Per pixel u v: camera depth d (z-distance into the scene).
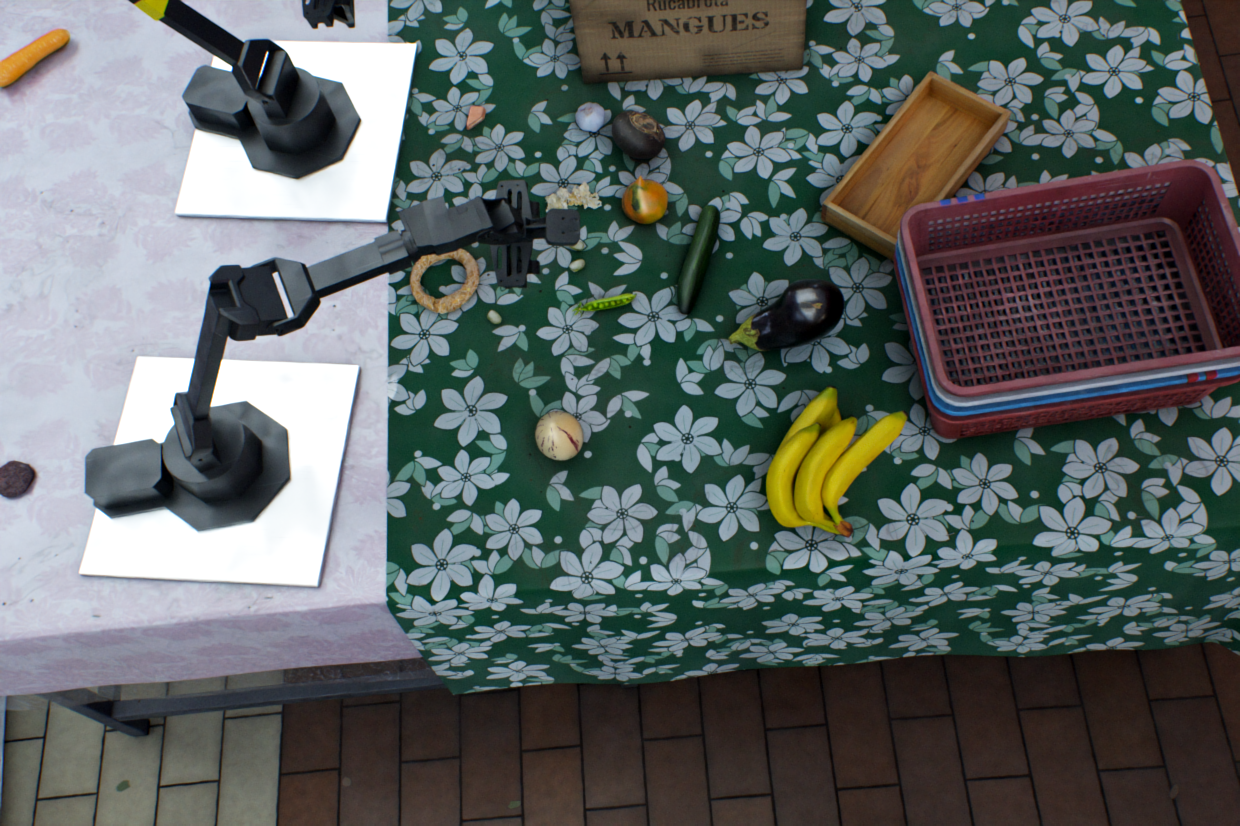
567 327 2.078
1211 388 1.856
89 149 2.314
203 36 2.075
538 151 2.221
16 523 2.031
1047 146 2.127
